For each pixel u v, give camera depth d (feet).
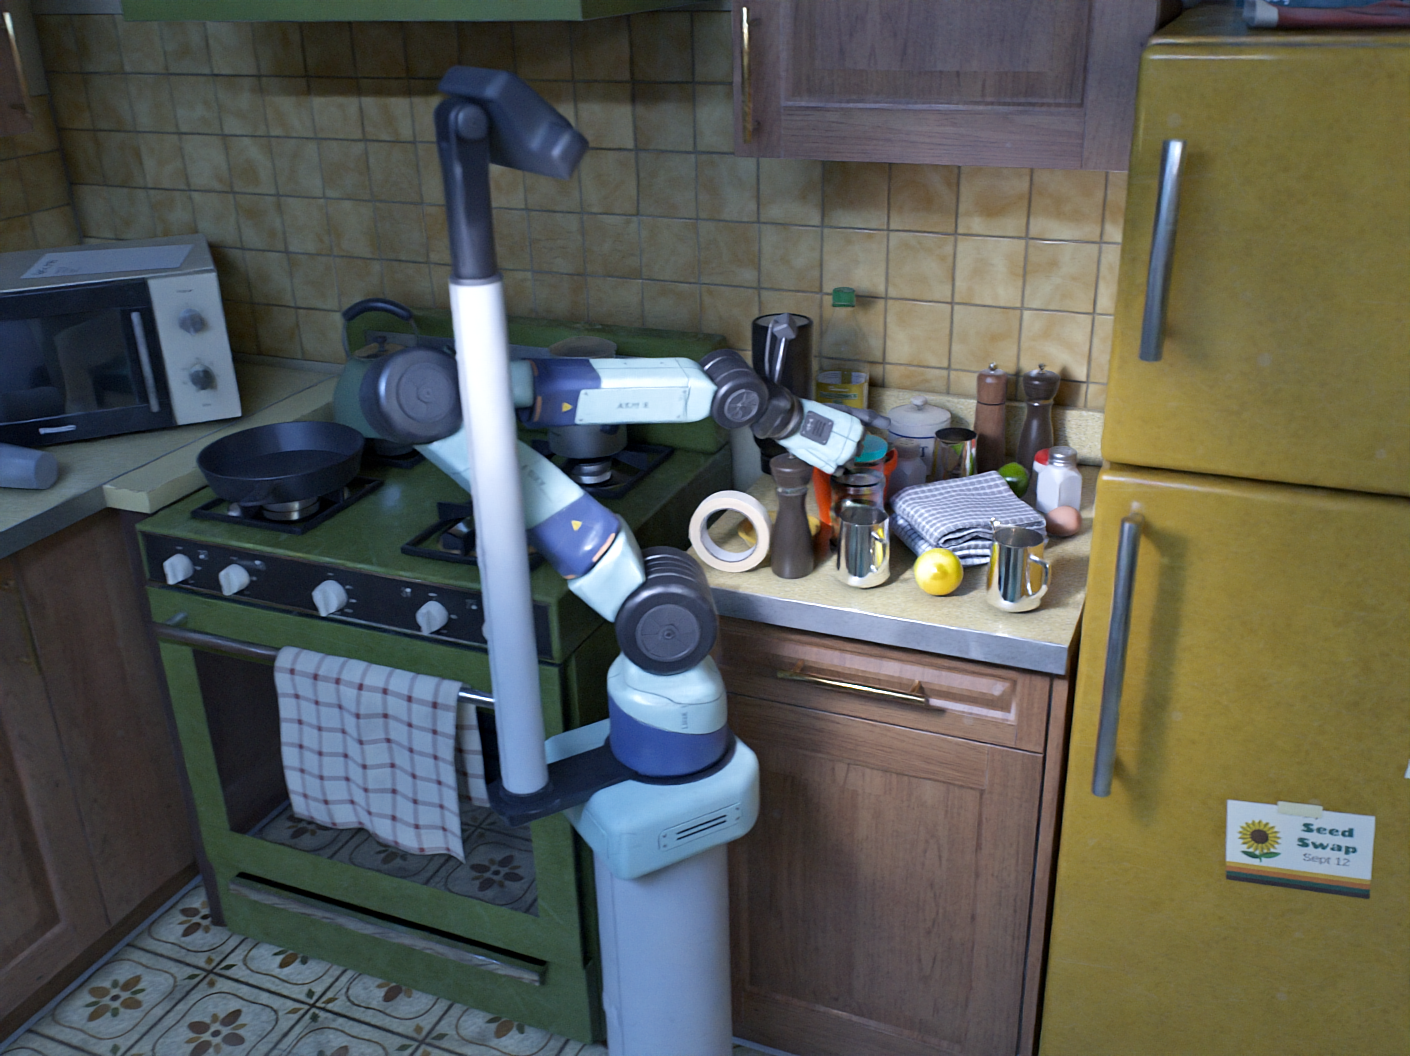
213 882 8.220
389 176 8.052
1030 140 5.472
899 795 6.014
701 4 6.892
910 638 5.511
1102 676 4.991
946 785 5.914
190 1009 7.690
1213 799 5.008
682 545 7.315
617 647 6.701
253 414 8.098
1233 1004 5.325
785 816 6.315
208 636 6.736
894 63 5.569
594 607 4.948
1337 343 4.220
